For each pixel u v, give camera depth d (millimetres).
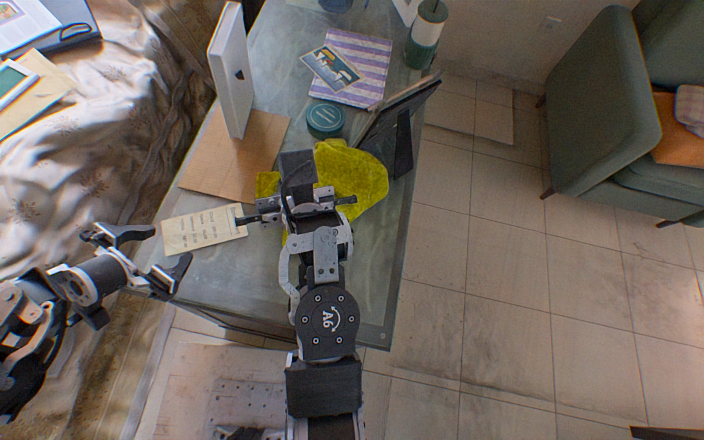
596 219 1717
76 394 1087
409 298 1422
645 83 1268
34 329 385
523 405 1306
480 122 1892
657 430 1226
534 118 1961
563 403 1327
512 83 2006
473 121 1889
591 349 1432
